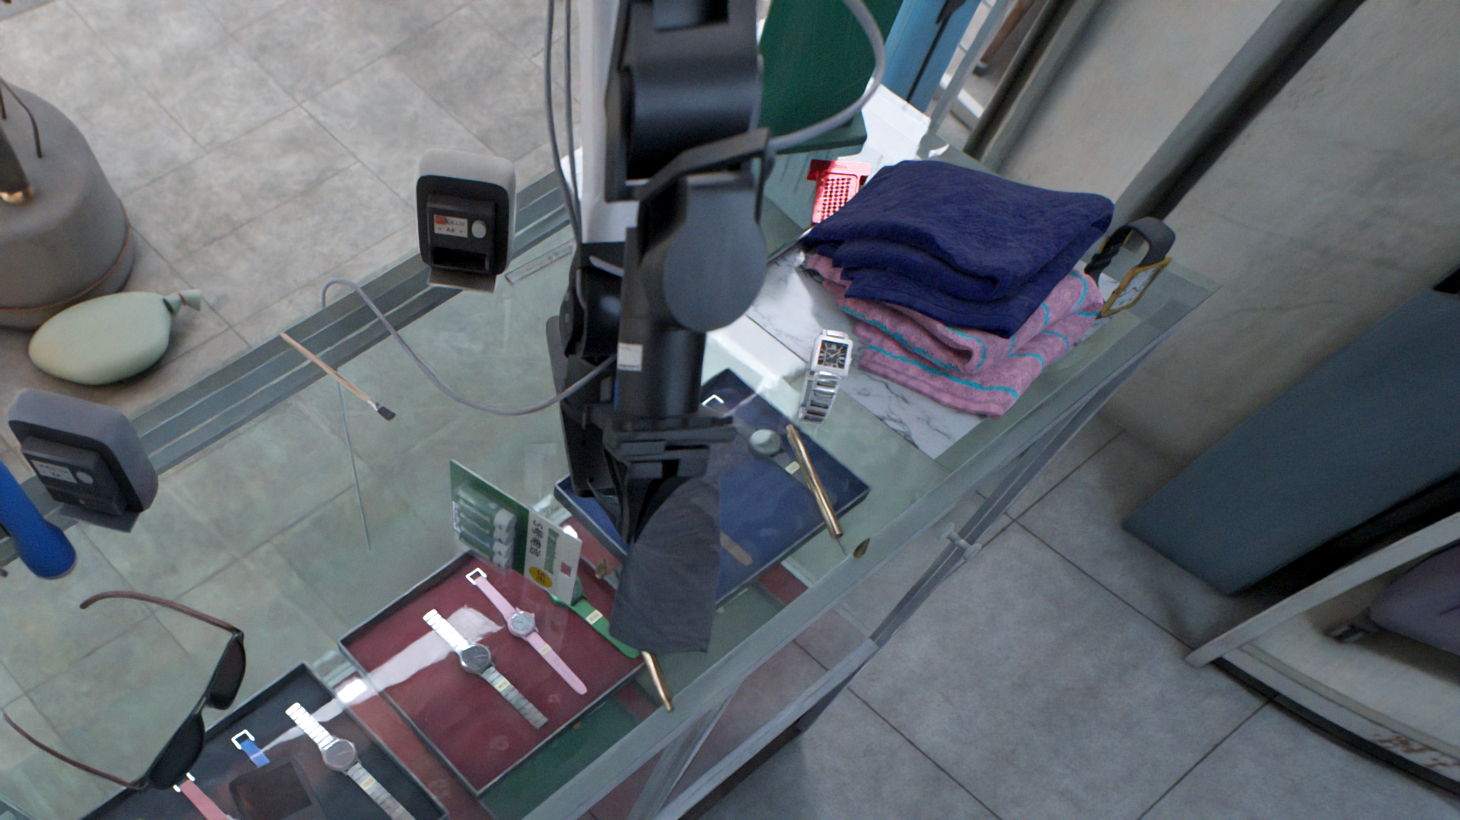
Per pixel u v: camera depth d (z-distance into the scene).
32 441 0.665
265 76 2.403
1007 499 1.057
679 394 0.560
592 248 0.622
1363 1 1.719
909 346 0.788
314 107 2.370
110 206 2.045
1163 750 1.741
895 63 1.834
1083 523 1.932
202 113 2.350
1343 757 1.739
